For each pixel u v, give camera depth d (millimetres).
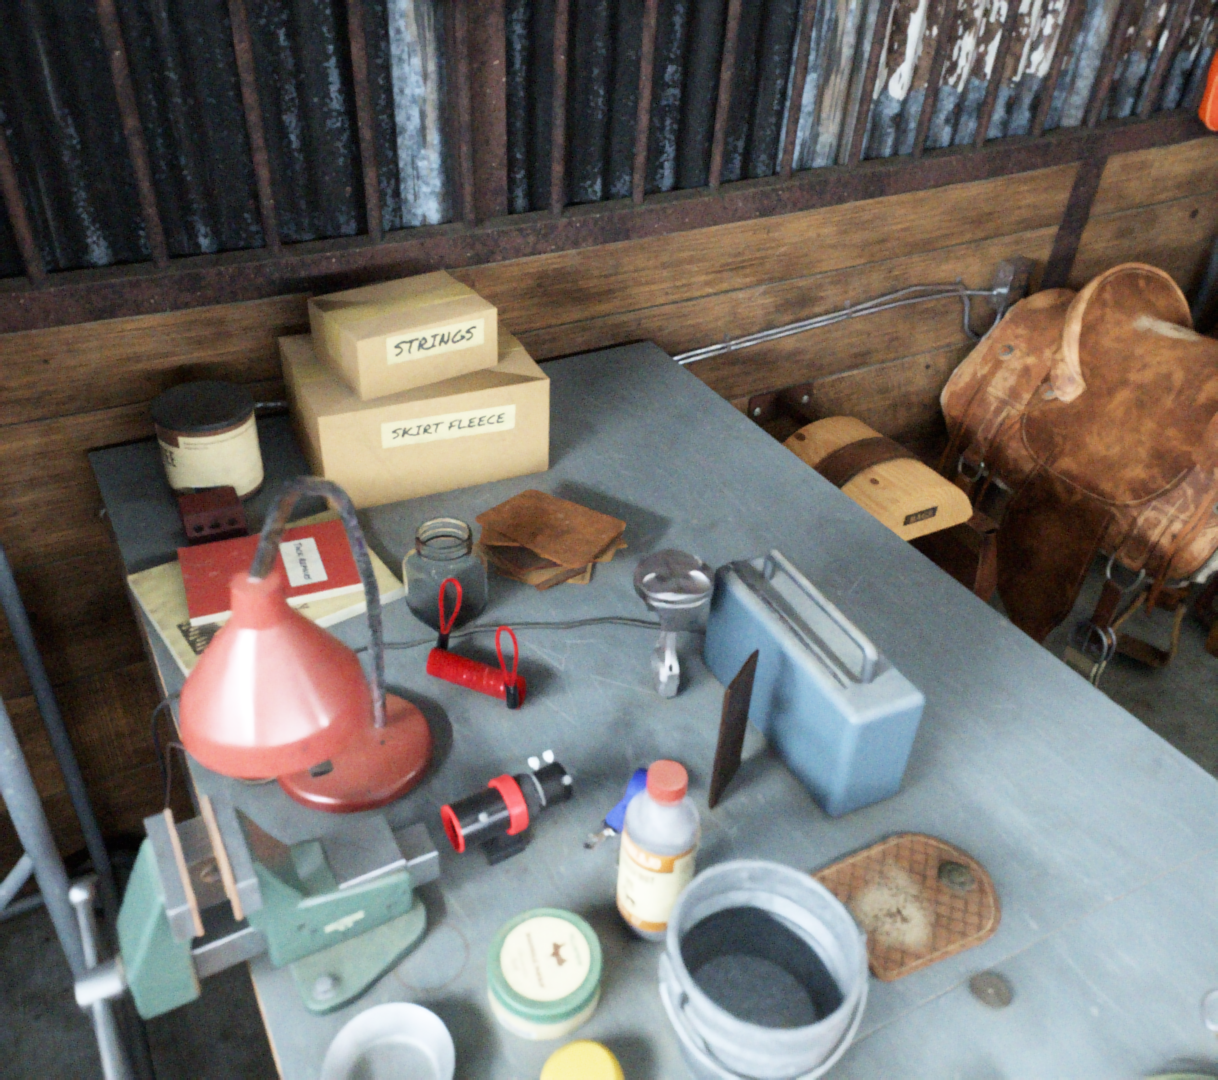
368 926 989
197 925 857
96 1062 1875
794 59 2021
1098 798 1184
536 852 1090
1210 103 2377
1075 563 2281
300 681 783
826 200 2118
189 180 1613
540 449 1638
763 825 1130
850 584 1467
